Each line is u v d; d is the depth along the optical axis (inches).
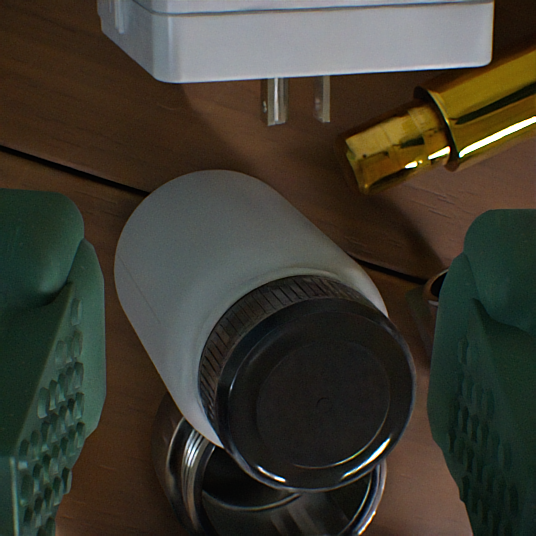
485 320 6.06
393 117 14.58
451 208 15.78
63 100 14.27
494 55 14.74
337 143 14.62
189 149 14.77
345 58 11.83
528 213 6.25
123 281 14.08
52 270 6.00
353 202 15.44
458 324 6.30
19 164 14.34
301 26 11.65
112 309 15.06
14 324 5.89
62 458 6.12
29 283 5.96
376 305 12.42
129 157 14.62
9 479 5.26
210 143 14.81
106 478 15.63
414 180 15.56
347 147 14.47
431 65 12.06
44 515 5.73
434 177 15.61
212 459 15.81
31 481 5.42
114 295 15.02
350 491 15.51
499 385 5.69
